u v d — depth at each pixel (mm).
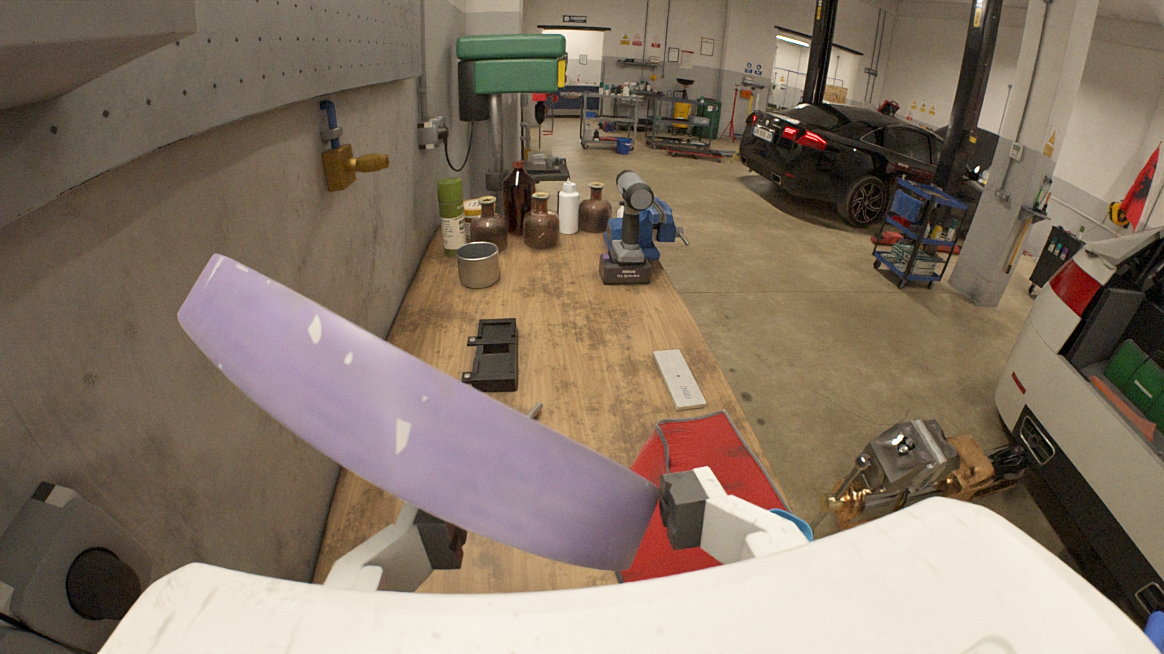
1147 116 2299
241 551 264
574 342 773
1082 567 937
